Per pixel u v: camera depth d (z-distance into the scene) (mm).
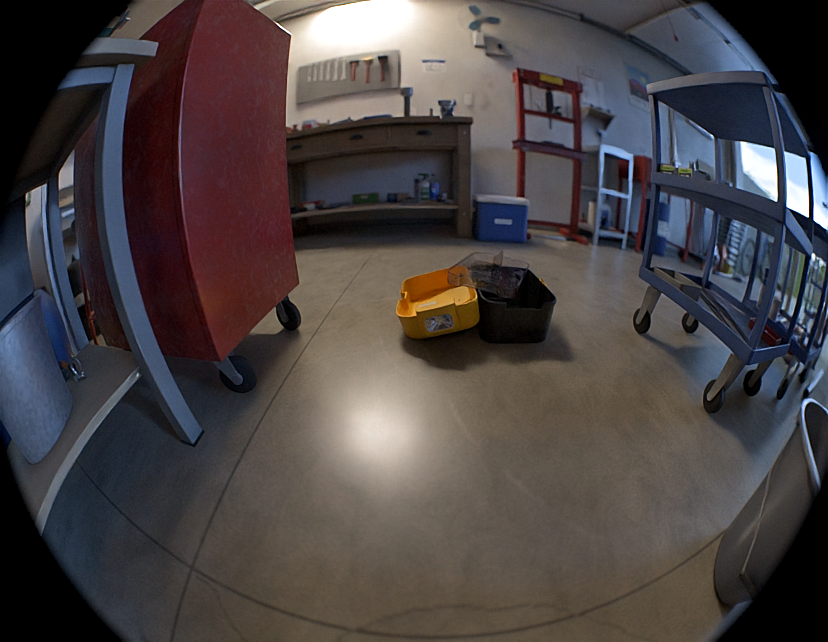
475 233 1961
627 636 105
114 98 108
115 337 484
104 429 369
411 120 1572
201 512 302
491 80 1857
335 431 511
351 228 2560
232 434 475
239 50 300
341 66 1800
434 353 745
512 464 436
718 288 630
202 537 261
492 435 499
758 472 202
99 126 118
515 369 674
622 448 423
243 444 457
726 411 408
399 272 1329
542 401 569
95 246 347
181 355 481
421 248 1742
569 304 1009
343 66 1782
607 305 1006
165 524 249
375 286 1175
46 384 120
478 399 589
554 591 222
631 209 2303
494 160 2258
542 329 752
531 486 392
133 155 262
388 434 509
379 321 904
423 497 390
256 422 513
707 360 618
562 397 574
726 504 205
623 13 784
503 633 180
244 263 550
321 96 1960
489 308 733
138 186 298
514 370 671
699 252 2200
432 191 2223
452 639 181
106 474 265
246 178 503
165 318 437
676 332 796
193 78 229
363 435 506
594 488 362
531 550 290
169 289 404
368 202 2300
